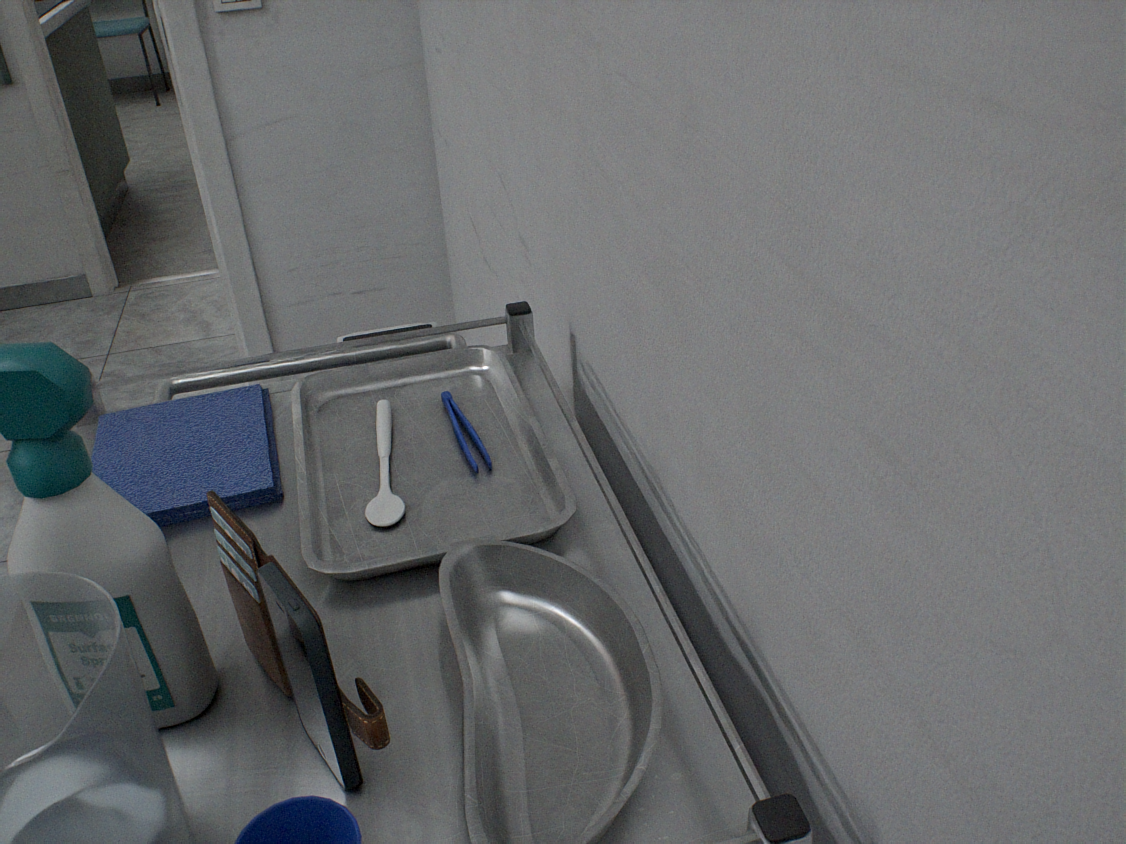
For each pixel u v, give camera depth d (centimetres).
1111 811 29.7
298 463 76.5
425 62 185.1
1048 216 28.1
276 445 83.0
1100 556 28.4
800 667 53.3
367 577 67.1
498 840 47.9
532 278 113.2
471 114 137.9
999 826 36.2
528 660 60.0
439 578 61.6
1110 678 28.8
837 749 50.2
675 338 64.9
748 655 61.6
